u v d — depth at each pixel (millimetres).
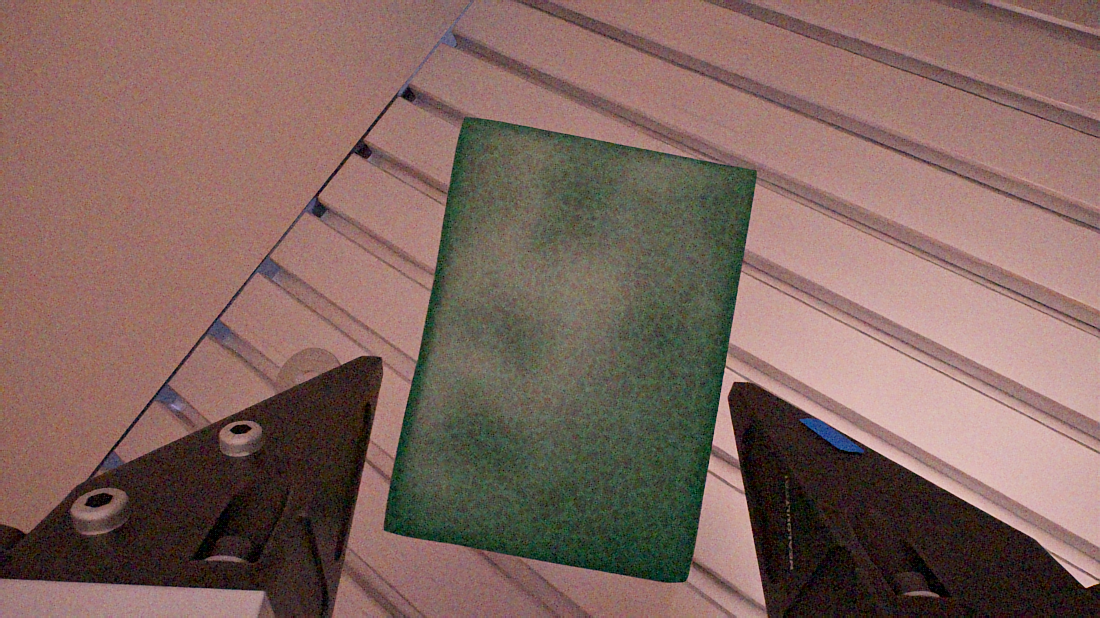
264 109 319
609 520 123
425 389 124
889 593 85
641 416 125
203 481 94
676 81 343
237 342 364
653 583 265
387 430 313
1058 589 89
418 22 369
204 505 89
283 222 362
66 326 292
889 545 98
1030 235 277
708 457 125
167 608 72
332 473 102
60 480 329
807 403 286
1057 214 289
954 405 262
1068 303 267
